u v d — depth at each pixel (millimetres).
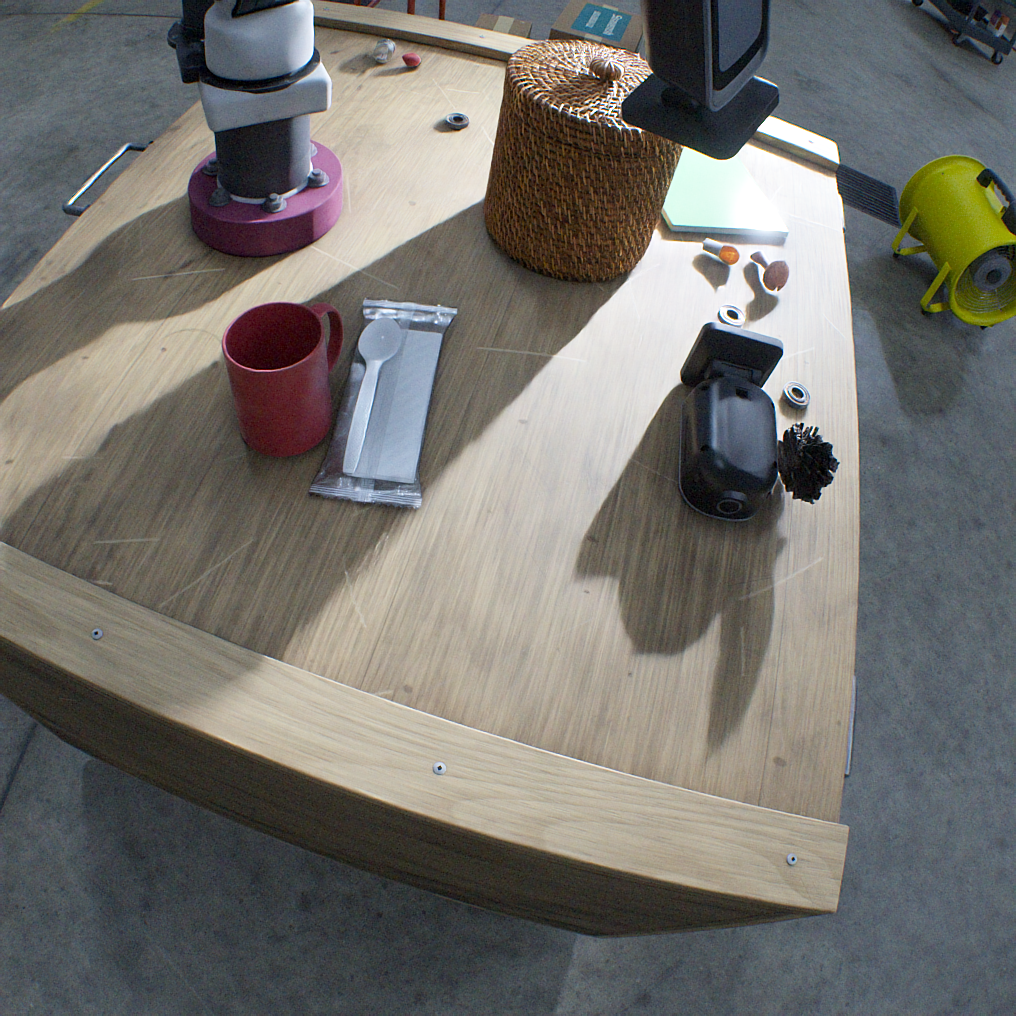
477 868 642
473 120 946
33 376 644
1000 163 2942
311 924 1067
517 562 616
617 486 667
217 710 502
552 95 643
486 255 800
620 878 505
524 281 786
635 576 624
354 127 905
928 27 4066
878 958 1116
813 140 1046
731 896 481
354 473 633
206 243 755
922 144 2796
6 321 675
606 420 704
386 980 1036
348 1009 1002
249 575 578
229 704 506
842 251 920
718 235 885
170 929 1020
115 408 639
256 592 571
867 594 1525
